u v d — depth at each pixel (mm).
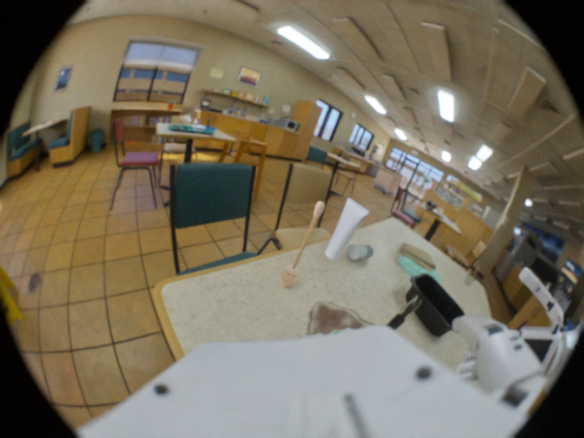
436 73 1753
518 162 2067
